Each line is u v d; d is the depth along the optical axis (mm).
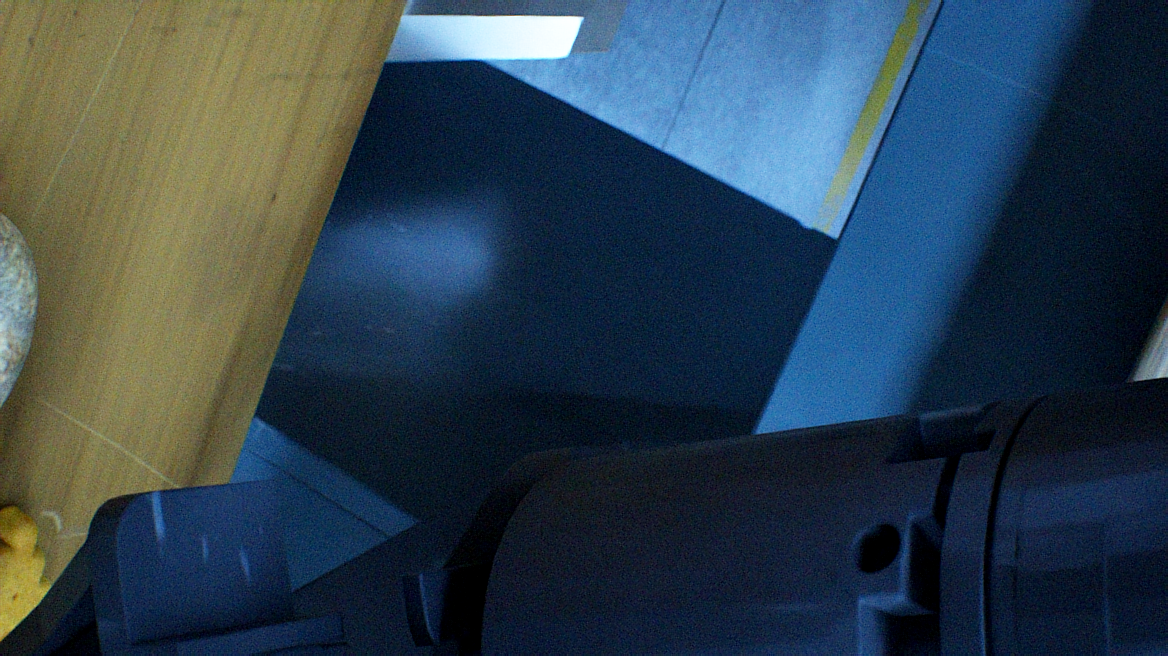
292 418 784
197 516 266
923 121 486
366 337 888
